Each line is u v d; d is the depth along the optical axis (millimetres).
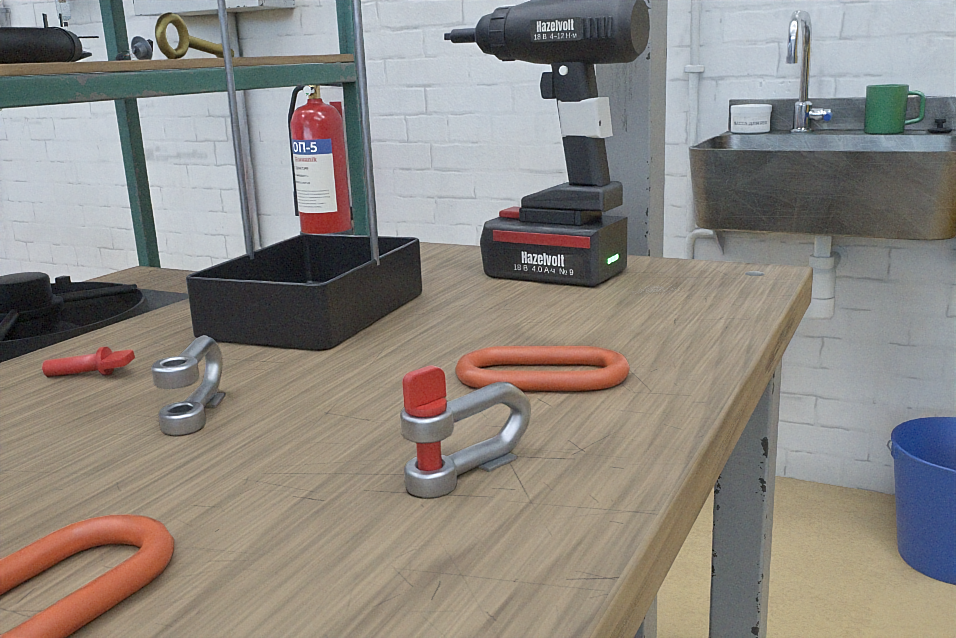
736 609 879
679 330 655
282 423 515
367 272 684
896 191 1585
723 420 500
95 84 987
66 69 954
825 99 1965
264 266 758
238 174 719
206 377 560
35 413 546
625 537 380
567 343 636
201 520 409
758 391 602
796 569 1854
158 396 566
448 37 826
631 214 954
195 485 443
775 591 1783
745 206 1714
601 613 330
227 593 351
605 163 784
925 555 1798
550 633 319
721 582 878
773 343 643
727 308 704
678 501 418
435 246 981
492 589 347
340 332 651
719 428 491
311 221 2495
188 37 1360
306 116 2419
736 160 1690
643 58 905
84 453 486
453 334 667
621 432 484
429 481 417
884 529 1992
